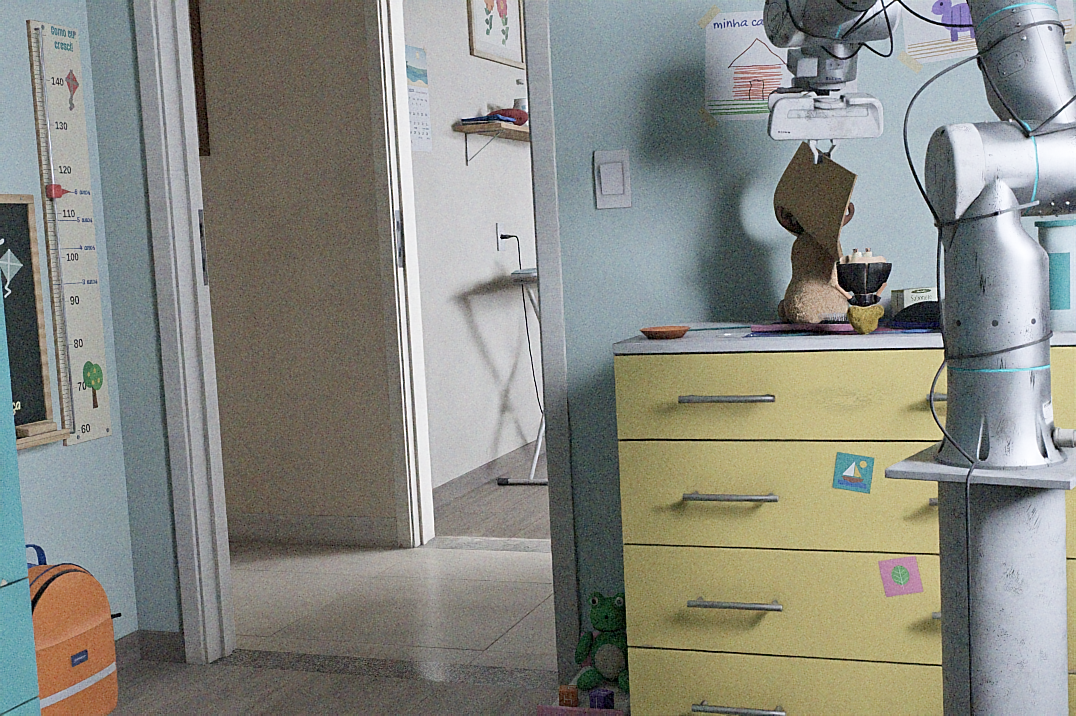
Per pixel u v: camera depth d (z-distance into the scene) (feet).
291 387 14.219
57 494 9.663
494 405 17.821
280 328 14.189
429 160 15.967
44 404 9.459
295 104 13.838
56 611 8.678
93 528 10.033
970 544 5.277
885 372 6.811
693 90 8.514
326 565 13.334
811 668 7.113
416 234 15.580
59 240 9.598
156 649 10.443
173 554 10.322
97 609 9.066
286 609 11.773
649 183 8.680
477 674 9.729
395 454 13.825
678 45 8.516
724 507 7.185
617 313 8.852
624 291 8.818
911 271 8.162
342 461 14.098
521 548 13.613
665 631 7.380
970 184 5.123
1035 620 5.226
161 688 9.792
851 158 8.215
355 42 13.521
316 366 14.085
